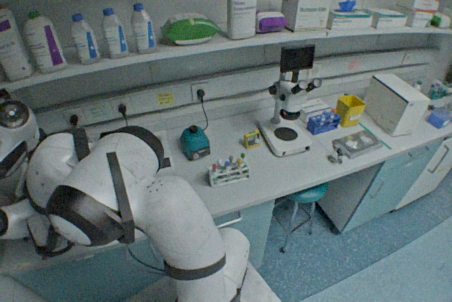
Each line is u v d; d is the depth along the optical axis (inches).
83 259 33.51
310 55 37.27
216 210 36.15
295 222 74.10
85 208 11.48
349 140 46.20
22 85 27.37
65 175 14.20
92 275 37.02
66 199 11.37
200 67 45.95
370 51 57.76
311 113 51.17
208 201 37.41
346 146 45.07
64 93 39.99
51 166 13.74
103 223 11.90
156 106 45.89
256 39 34.67
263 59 49.45
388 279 59.42
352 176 57.30
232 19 32.58
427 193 78.20
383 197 60.36
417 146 46.79
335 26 38.26
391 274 60.34
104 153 13.75
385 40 57.04
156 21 38.14
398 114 45.61
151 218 13.17
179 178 14.78
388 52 57.73
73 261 33.04
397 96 45.14
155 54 31.22
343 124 50.42
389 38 57.04
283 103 41.60
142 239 33.78
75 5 32.47
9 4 28.45
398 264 62.21
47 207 11.61
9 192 39.79
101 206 11.94
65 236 11.85
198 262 15.35
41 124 39.93
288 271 62.98
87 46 27.98
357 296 56.99
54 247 20.74
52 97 39.60
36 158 13.86
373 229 71.01
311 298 57.52
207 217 15.48
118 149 14.18
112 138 15.07
